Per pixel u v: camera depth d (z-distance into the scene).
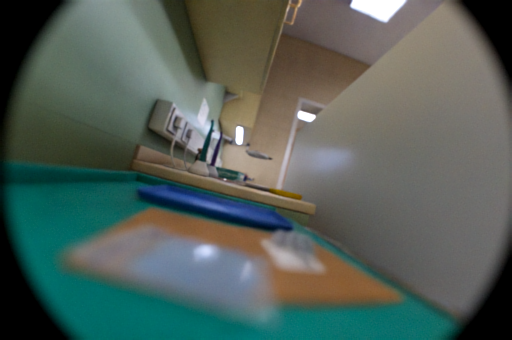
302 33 2.924
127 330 0.061
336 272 0.181
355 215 0.586
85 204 0.188
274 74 2.952
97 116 0.368
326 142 1.008
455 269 0.245
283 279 0.143
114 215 0.189
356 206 0.595
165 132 0.627
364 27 2.445
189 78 0.828
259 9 0.528
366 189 0.568
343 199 0.687
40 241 0.091
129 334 0.060
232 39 0.698
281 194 0.685
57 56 0.228
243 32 0.647
